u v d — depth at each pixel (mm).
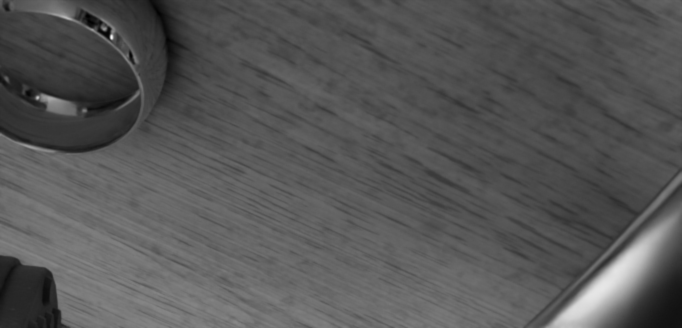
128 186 472
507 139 402
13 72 444
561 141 397
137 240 494
